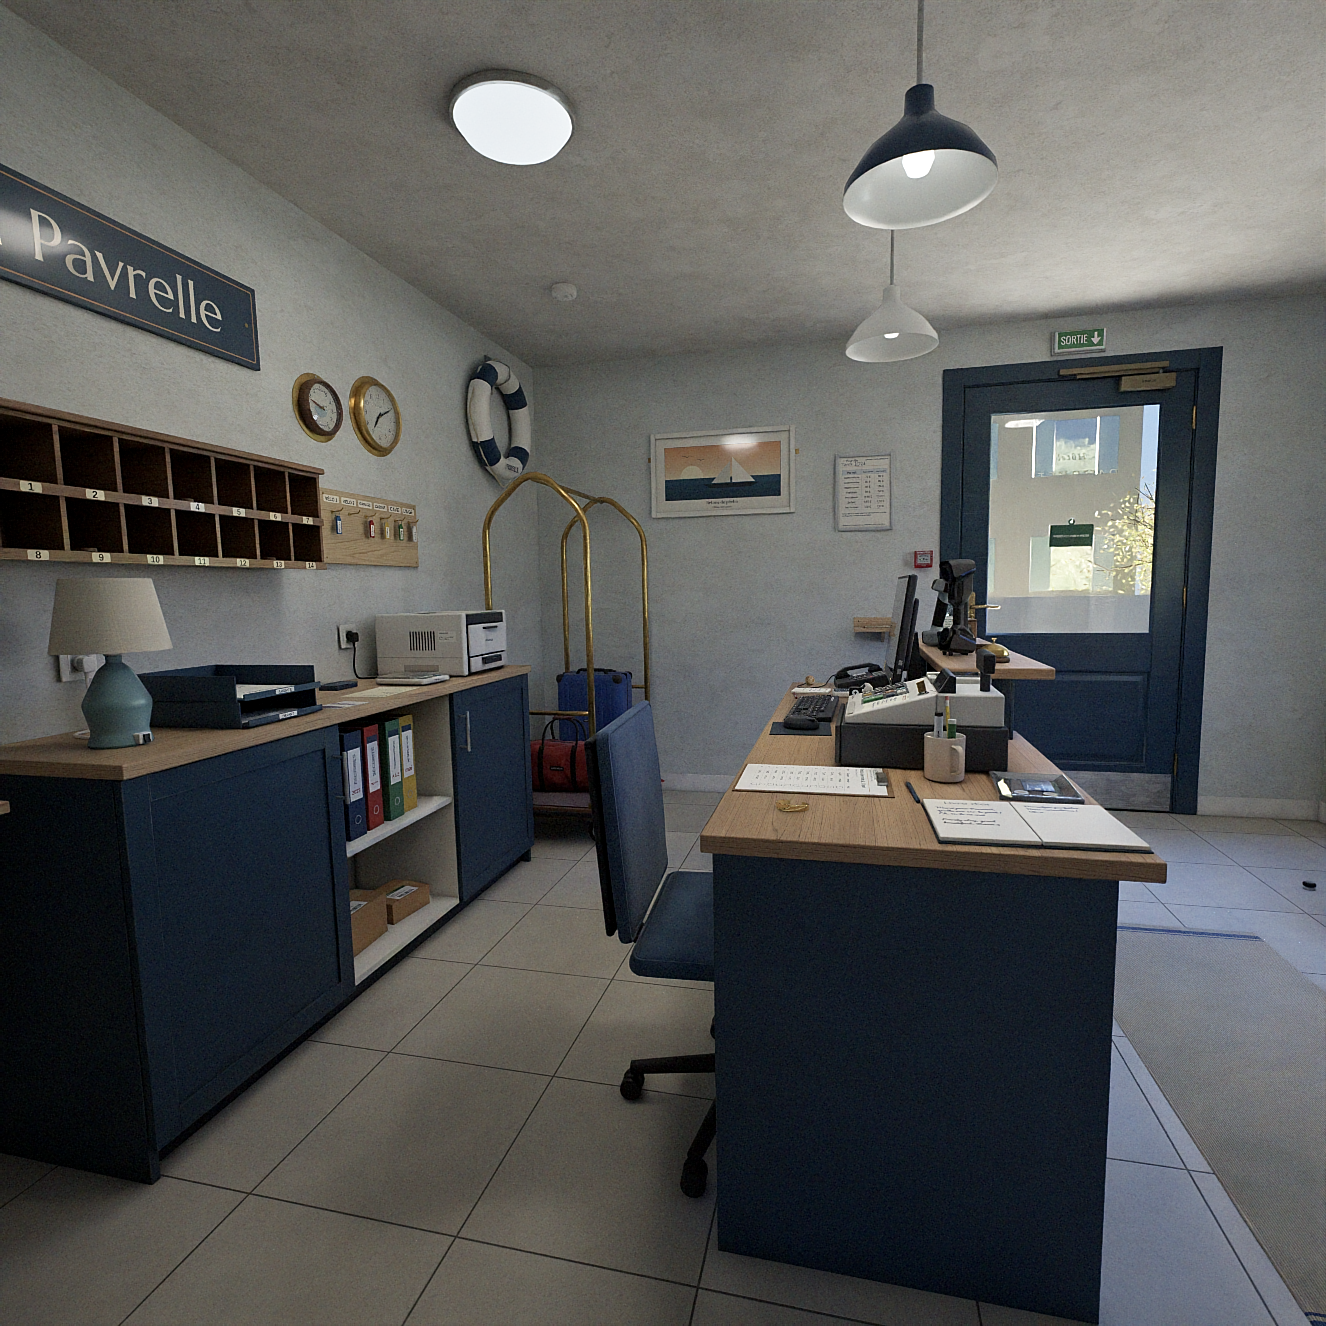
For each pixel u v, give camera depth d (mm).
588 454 4179
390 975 2246
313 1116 1643
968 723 1576
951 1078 1162
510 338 3702
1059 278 3095
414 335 3070
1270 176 2340
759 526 3997
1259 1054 1790
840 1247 1236
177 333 1969
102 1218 1382
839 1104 1210
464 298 3190
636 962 1415
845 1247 1234
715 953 1233
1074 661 3702
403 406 2997
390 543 2888
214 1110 1648
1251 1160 1464
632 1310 1187
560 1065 1804
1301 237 2763
